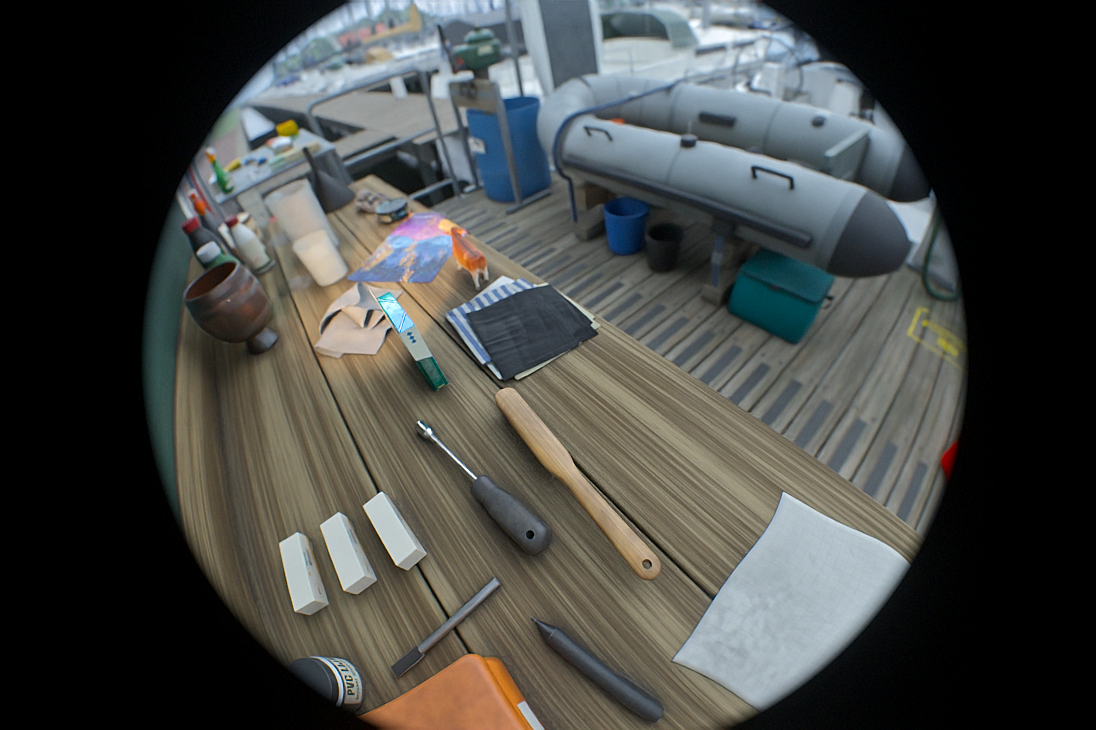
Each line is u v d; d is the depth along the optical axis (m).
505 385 0.500
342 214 1.003
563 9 2.434
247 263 0.815
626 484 0.387
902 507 1.013
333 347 0.592
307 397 0.531
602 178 1.815
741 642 0.275
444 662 0.292
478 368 0.528
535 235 2.424
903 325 1.520
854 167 1.517
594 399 0.466
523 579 0.336
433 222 0.866
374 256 0.796
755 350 1.544
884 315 1.577
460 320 0.581
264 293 0.587
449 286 0.676
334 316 0.649
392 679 0.283
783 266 1.498
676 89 2.191
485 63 2.156
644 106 2.310
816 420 1.281
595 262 2.125
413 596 0.334
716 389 1.438
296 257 0.863
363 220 0.946
